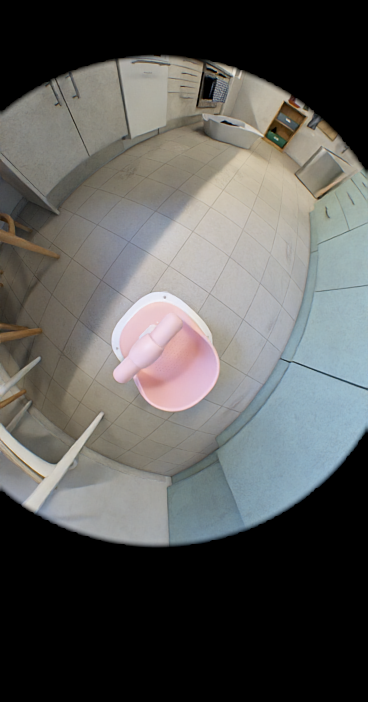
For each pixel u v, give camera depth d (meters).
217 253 0.510
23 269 0.513
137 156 0.548
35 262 0.514
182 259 0.509
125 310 0.500
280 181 0.548
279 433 0.198
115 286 0.505
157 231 0.515
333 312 0.243
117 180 0.535
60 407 0.475
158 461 0.452
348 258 0.174
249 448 0.244
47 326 0.498
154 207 0.522
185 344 0.451
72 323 0.498
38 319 0.499
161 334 0.271
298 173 0.508
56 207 0.518
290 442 0.130
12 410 0.314
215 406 0.476
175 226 0.516
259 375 0.482
